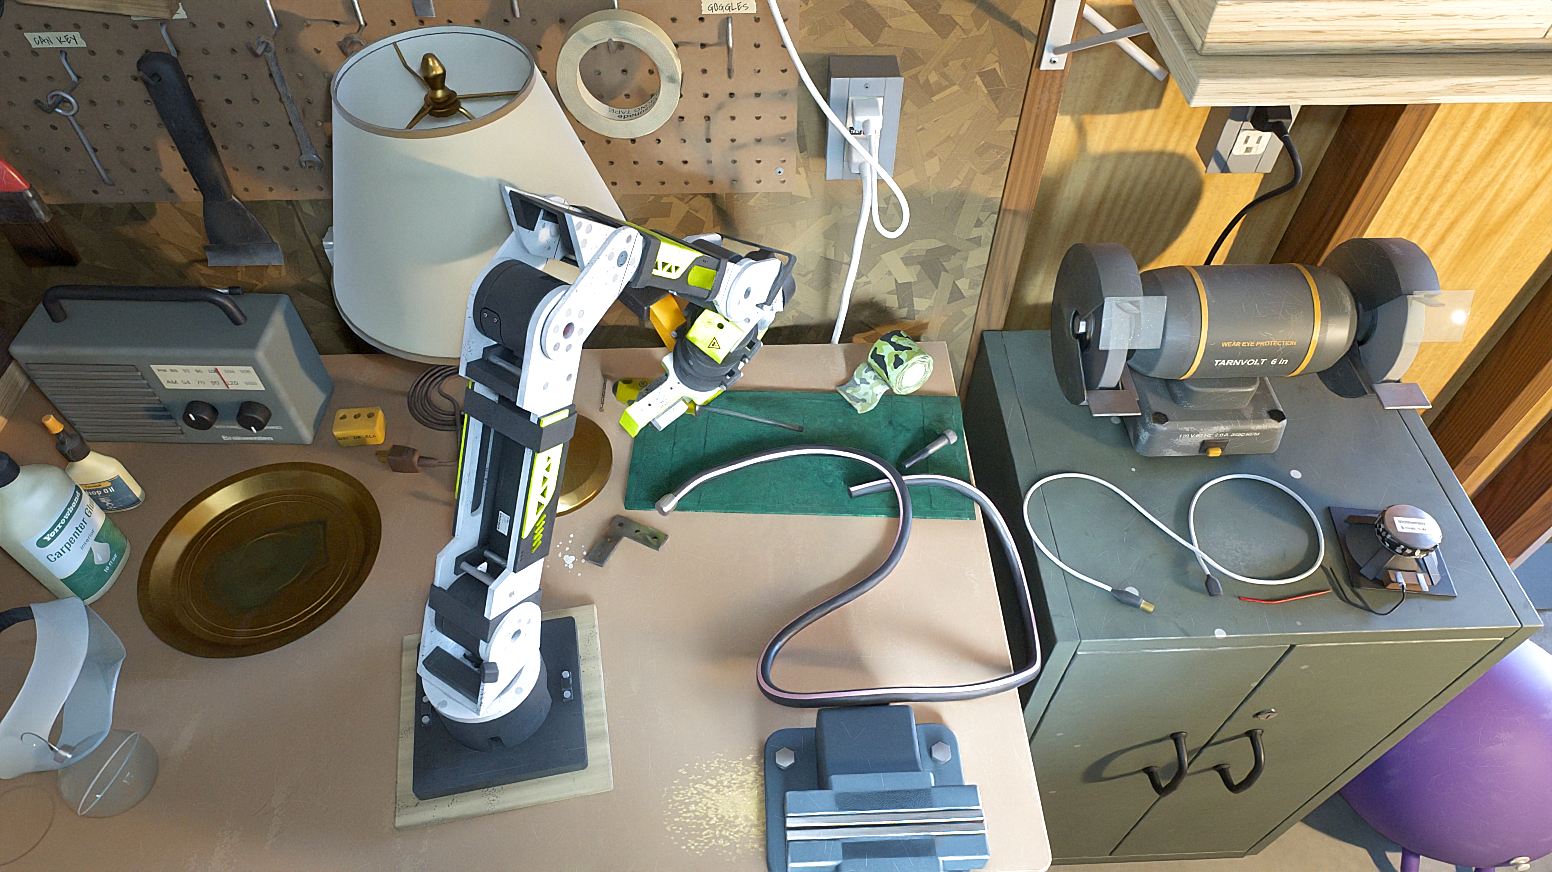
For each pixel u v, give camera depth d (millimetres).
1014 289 1324
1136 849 1531
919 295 1209
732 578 973
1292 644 1010
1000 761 859
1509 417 1446
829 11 924
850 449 1050
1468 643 1018
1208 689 1080
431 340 748
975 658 921
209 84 929
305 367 1044
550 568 978
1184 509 1081
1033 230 1247
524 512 708
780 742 852
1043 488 1097
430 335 746
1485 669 1070
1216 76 598
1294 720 1158
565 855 805
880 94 945
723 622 942
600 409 1105
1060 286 1094
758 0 889
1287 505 1086
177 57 907
